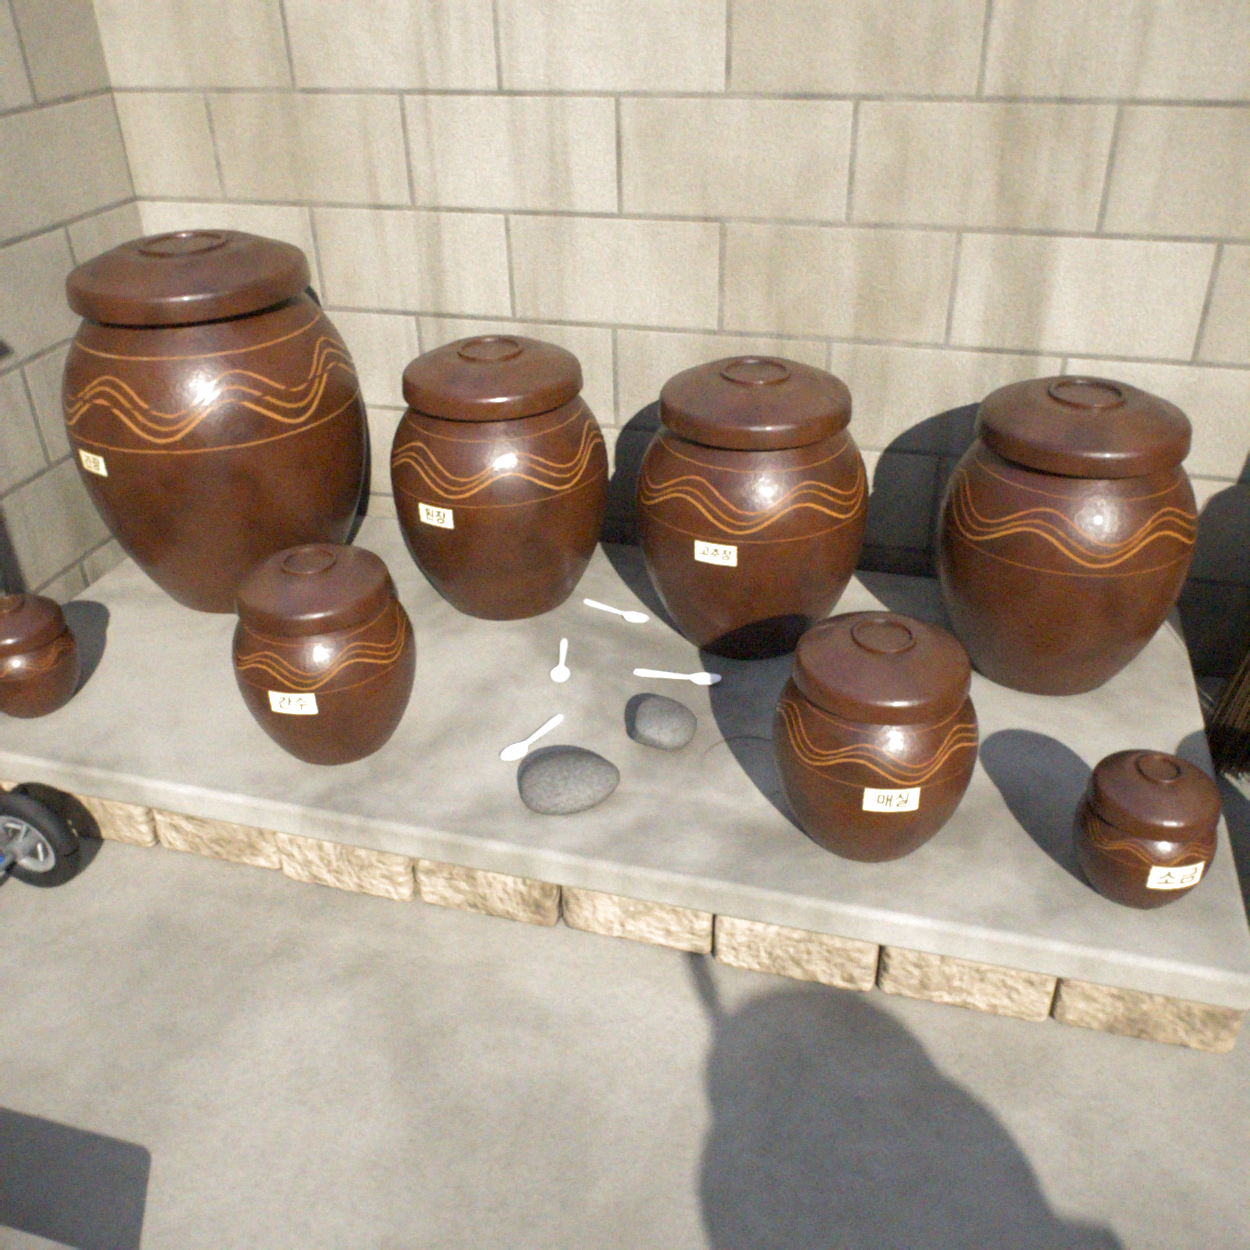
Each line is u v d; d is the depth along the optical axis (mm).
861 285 2049
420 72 2072
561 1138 1434
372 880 1766
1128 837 1444
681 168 2032
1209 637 2197
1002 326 2018
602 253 2147
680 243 2099
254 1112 1475
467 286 2252
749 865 1602
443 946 1705
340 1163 1412
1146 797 1429
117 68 2223
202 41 2151
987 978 1537
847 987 1608
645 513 1936
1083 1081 1483
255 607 1657
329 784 1773
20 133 2045
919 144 1910
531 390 1925
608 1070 1516
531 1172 1396
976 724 1525
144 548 2072
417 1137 1440
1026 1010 1546
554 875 1647
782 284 2086
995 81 1834
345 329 2372
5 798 1739
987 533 1772
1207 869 1460
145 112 2253
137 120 2266
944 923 1505
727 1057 1529
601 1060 1530
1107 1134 1419
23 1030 1593
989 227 1944
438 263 2245
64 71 2125
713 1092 1484
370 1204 1366
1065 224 1910
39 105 2078
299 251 2070
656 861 1614
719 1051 1537
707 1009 1596
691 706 1922
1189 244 1875
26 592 2196
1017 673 1881
